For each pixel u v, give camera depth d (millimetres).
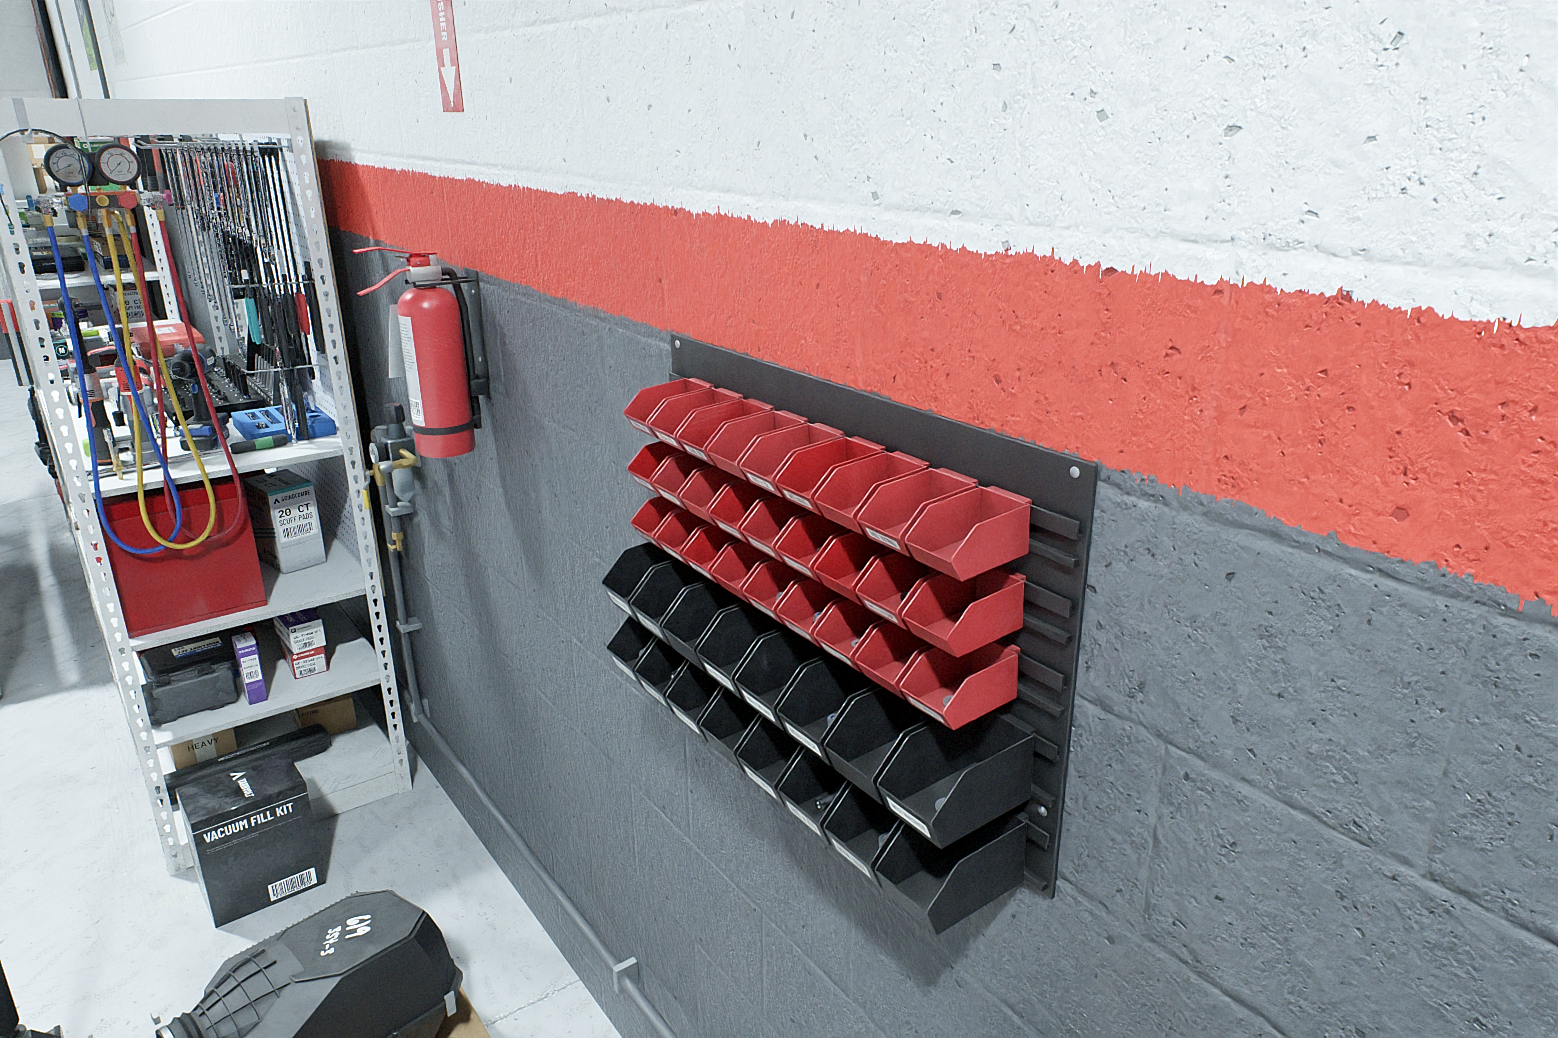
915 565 1069
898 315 1061
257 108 2358
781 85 1132
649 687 1397
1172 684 887
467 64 1792
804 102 1107
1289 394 751
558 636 2035
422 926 2101
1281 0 698
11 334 3178
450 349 1950
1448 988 753
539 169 1656
